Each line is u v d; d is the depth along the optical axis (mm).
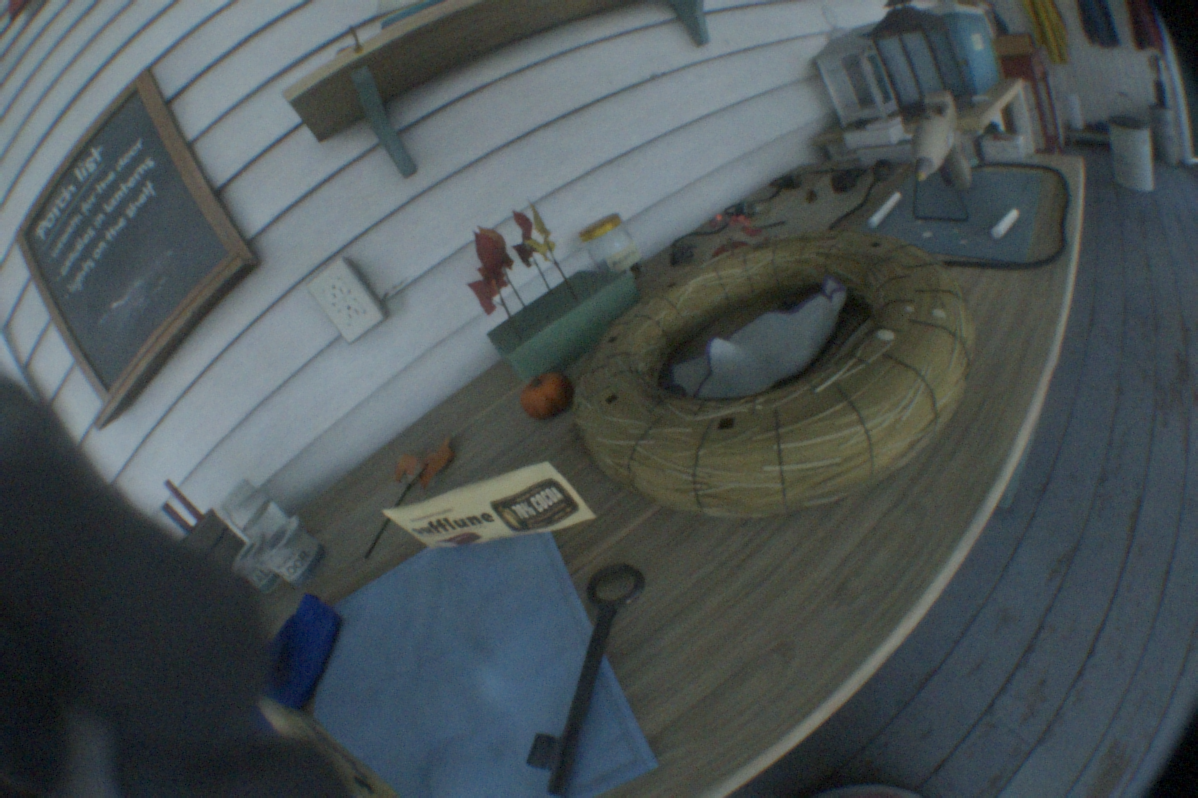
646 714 148
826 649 129
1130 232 511
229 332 521
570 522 271
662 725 140
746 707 129
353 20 426
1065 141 1152
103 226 361
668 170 689
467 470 418
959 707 372
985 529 579
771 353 294
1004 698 315
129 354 443
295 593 392
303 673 266
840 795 352
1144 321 391
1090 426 475
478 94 550
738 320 374
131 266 407
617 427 253
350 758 150
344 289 537
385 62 377
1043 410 619
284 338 564
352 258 571
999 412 146
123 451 483
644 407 254
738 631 159
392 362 633
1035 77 611
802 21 662
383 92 458
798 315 307
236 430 576
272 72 412
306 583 397
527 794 133
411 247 593
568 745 142
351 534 439
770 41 653
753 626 157
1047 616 347
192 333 501
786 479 171
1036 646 329
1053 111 850
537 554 268
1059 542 414
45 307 331
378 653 255
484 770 151
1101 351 524
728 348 287
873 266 236
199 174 410
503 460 396
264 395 569
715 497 194
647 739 137
